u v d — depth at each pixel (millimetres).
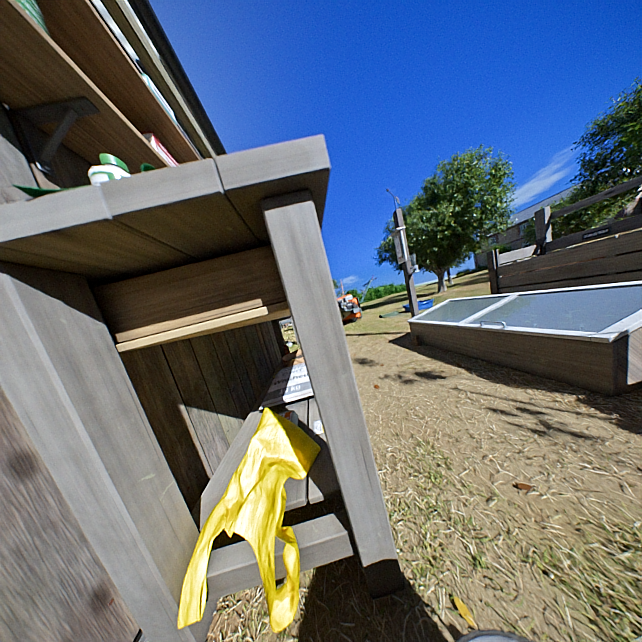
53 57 273
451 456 501
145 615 257
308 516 443
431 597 283
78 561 261
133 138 402
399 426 663
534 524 331
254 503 339
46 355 204
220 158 173
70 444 216
